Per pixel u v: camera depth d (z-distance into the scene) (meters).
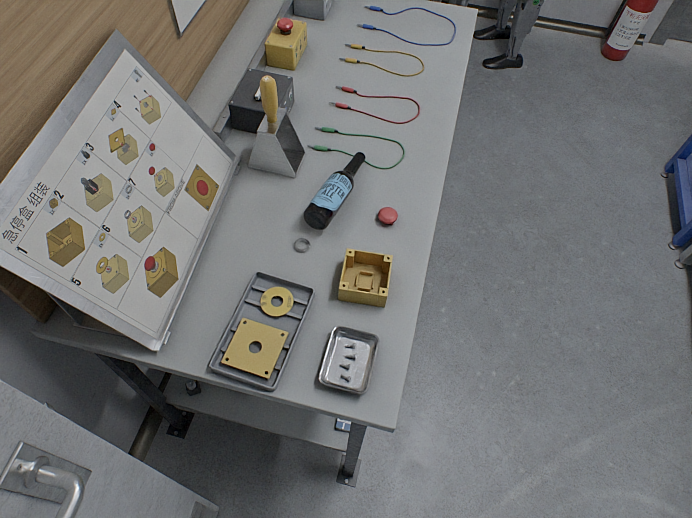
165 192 0.923
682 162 2.061
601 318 1.802
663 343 1.758
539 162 2.198
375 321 0.915
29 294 0.835
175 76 1.132
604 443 1.571
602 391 1.659
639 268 1.921
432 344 1.728
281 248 0.992
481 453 1.543
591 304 1.831
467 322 1.777
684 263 1.897
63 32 0.777
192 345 0.879
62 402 1.098
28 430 0.525
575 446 1.563
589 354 1.727
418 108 1.220
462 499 1.473
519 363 1.702
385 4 1.448
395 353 0.884
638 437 1.584
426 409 1.609
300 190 1.072
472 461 1.530
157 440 1.532
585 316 1.805
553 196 2.097
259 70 1.162
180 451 1.517
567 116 2.360
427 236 1.019
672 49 2.663
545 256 1.936
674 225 2.037
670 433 1.594
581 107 2.396
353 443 1.108
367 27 1.377
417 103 1.224
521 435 1.575
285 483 1.480
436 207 1.060
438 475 1.505
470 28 1.400
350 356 0.868
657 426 1.604
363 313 0.923
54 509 0.603
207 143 1.030
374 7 1.422
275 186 1.076
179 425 1.508
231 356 0.854
